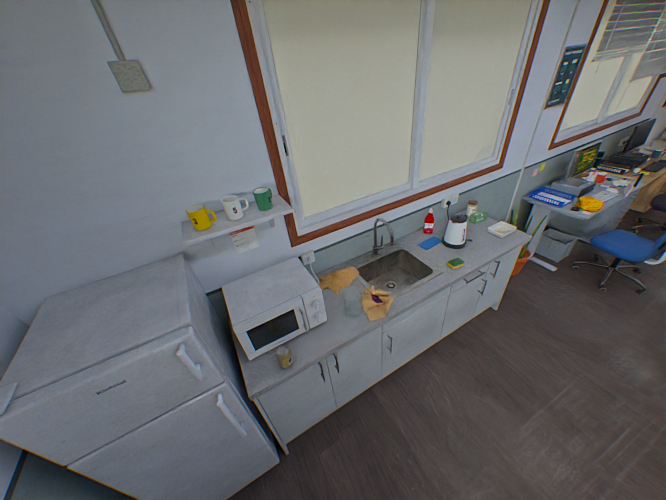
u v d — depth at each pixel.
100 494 1.181
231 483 1.525
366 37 1.367
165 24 0.944
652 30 2.546
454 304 2.015
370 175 1.805
